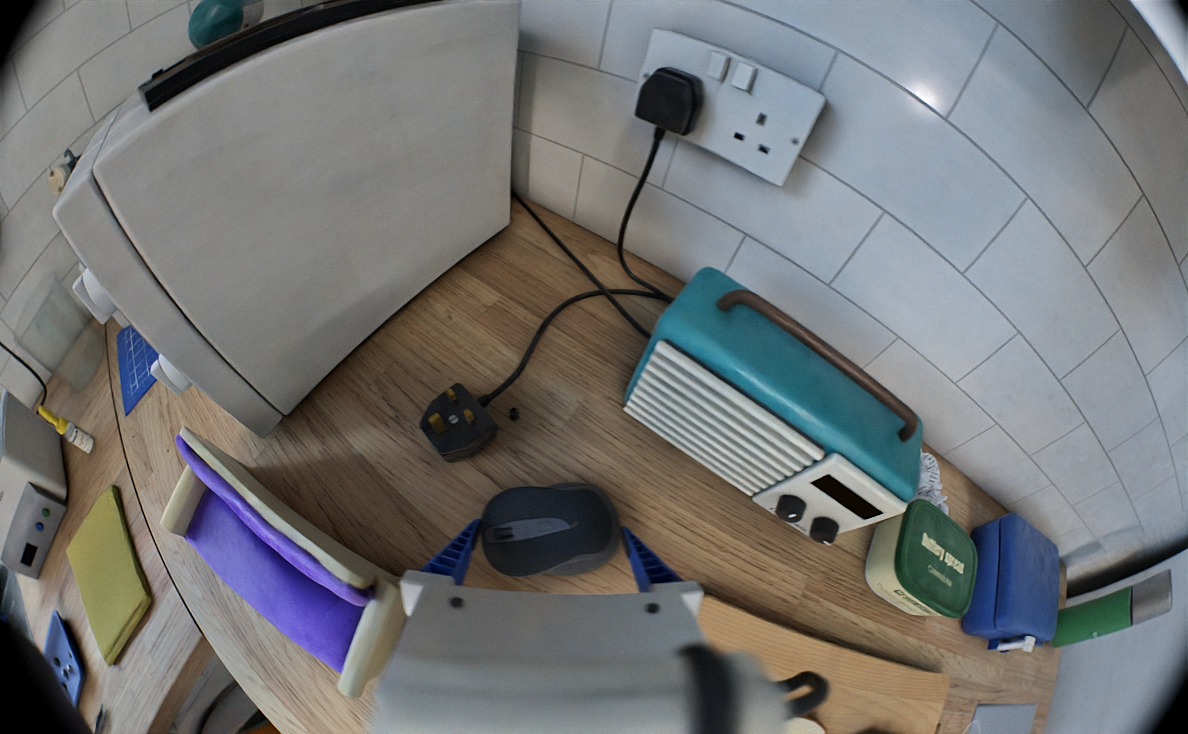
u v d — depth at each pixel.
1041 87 0.096
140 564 0.121
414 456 0.271
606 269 0.428
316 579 0.134
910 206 0.235
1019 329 0.217
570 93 0.338
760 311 0.224
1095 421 0.173
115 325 0.225
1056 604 0.165
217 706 0.164
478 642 0.108
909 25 0.142
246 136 0.119
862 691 0.182
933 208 0.222
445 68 0.213
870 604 0.250
